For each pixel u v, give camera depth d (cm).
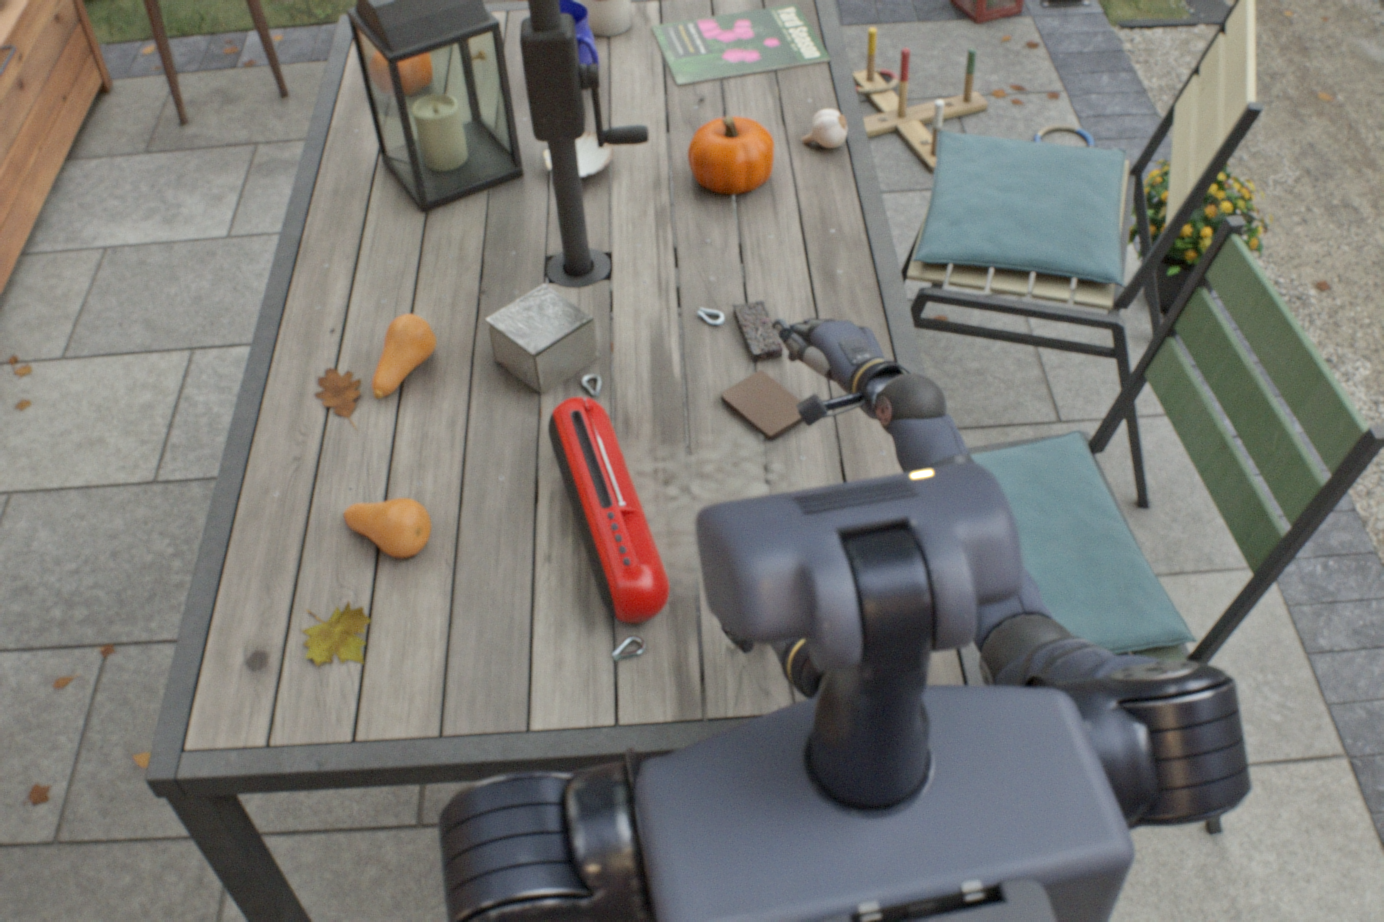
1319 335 292.0
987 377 286.3
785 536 73.8
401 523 158.1
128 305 312.9
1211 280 185.1
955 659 149.9
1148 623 182.0
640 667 150.7
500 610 156.7
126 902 211.7
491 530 164.9
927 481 78.5
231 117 366.0
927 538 72.7
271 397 182.1
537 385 179.9
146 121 366.9
